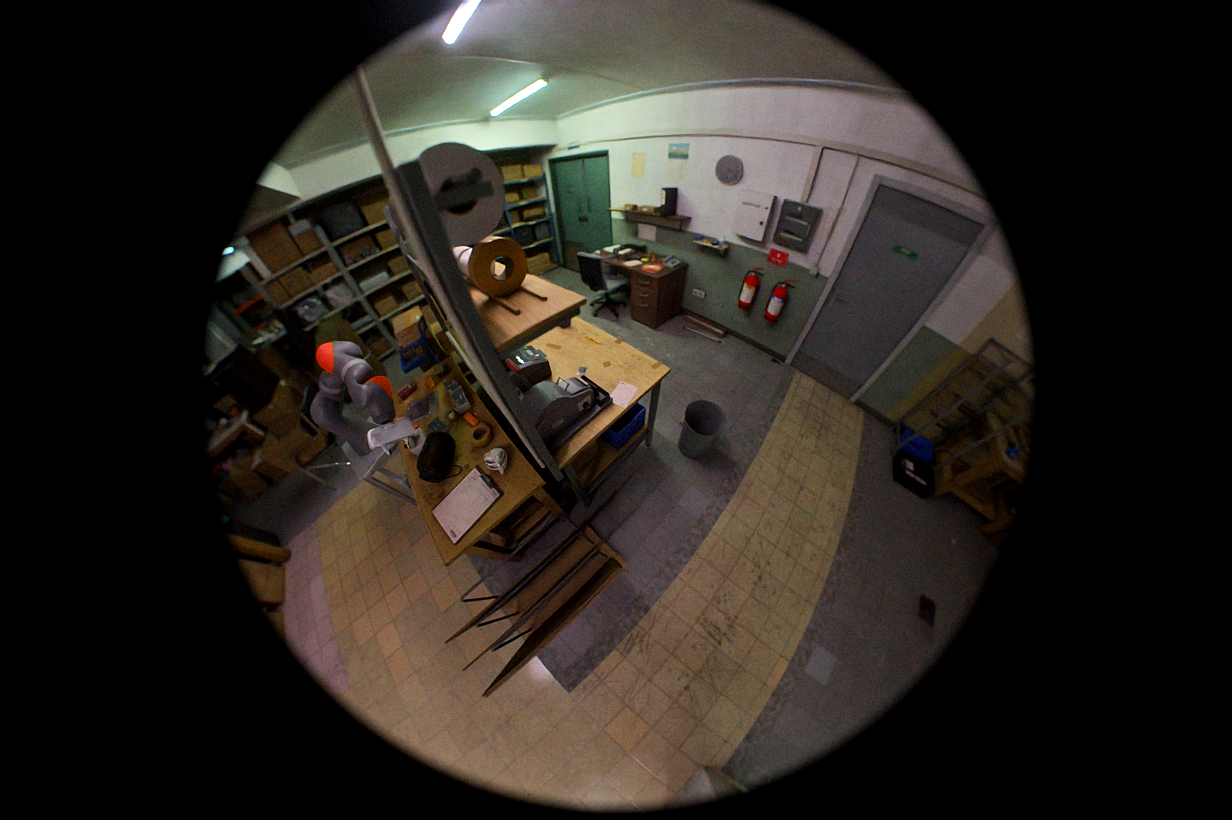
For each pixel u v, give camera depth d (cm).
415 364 153.5
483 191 30.1
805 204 150.4
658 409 223.7
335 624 90.0
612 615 119.2
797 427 203.2
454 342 141.9
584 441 105.0
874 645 82.2
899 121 71.1
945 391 134.4
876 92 68.9
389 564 127.4
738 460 186.2
